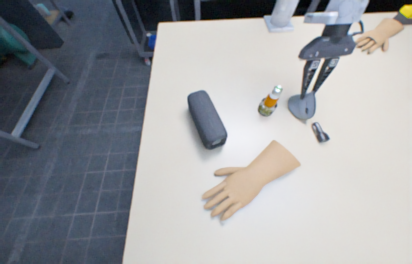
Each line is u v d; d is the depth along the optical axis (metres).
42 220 1.130
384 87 0.572
